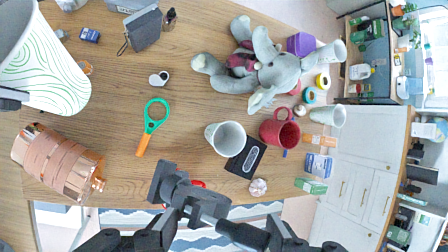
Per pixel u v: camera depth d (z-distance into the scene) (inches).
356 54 68.46
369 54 69.54
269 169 22.75
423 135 39.61
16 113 12.67
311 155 24.33
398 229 41.07
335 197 63.01
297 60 13.87
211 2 17.91
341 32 71.56
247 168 20.56
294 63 13.60
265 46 13.66
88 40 13.11
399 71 50.92
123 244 3.04
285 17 57.78
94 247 2.49
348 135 61.75
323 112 22.45
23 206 13.09
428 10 42.90
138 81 15.81
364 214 50.80
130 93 15.61
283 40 22.17
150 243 3.03
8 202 12.16
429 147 45.05
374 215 47.78
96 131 14.56
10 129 12.41
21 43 2.63
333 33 69.07
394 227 42.43
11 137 12.50
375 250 43.52
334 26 69.27
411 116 42.08
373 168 51.17
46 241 32.25
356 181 56.27
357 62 68.97
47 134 10.55
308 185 22.40
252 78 16.34
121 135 15.55
